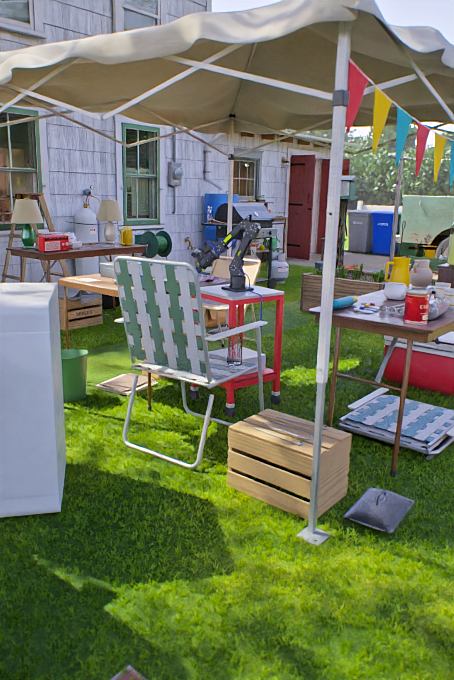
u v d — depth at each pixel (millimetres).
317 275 6391
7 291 2297
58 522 2278
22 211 5066
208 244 3405
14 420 2160
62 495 2455
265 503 2438
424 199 9544
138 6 7918
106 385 3766
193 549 2111
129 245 5733
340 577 1988
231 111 4986
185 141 9086
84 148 7666
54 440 2213
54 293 2390
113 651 1636
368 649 1680
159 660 1613
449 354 3781
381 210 13446
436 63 2859
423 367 3915
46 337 2110
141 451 2905
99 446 2956
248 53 3855
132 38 2306
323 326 2042
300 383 4014
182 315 2608
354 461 2861
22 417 2164
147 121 4453
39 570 1974
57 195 7484
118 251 5546
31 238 5189
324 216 12441
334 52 3586
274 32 1885
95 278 3794
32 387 2144
